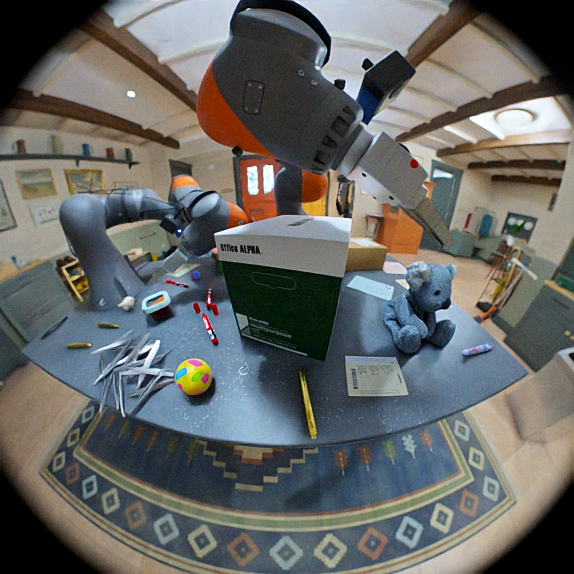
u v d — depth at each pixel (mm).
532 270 798
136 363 254
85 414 551
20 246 613
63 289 1089
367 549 220
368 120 123
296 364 300
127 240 2314
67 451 321
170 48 505
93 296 403
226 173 3615
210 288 535
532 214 1757
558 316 473
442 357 275
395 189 127
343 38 567
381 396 229
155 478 418
